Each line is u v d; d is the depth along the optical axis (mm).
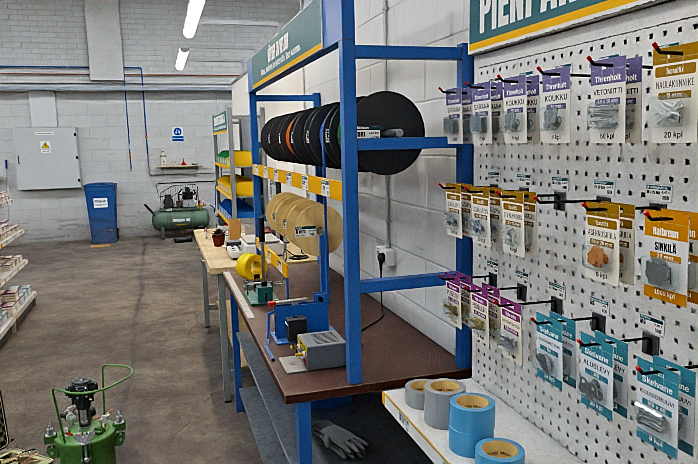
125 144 10897
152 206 11180
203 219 10864
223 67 11216
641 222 1205
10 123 10311
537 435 1556
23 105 10332
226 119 5541
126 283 7377
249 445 3359
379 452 2234
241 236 4253
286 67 2479
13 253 9663
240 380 3746
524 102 1339
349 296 1863
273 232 4452
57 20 10309
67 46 10407
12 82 10193
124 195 11010
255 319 2634
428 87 2213
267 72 2899
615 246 1099
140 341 5184
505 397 1746
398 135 1850
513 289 1668
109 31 10424
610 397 1140
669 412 1004
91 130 10700
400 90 2466
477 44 1725
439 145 1884
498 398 1782
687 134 937
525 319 1621
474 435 1443
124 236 11107
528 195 1417
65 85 10480
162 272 7964
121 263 8637
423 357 2129
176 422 3658
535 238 1395
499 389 1775
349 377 1908
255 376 2987
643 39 1169
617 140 1081
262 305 2857
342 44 1750
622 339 1277
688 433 1014
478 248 1839
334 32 1816
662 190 1146
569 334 1294
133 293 6870
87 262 8770
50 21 10280
